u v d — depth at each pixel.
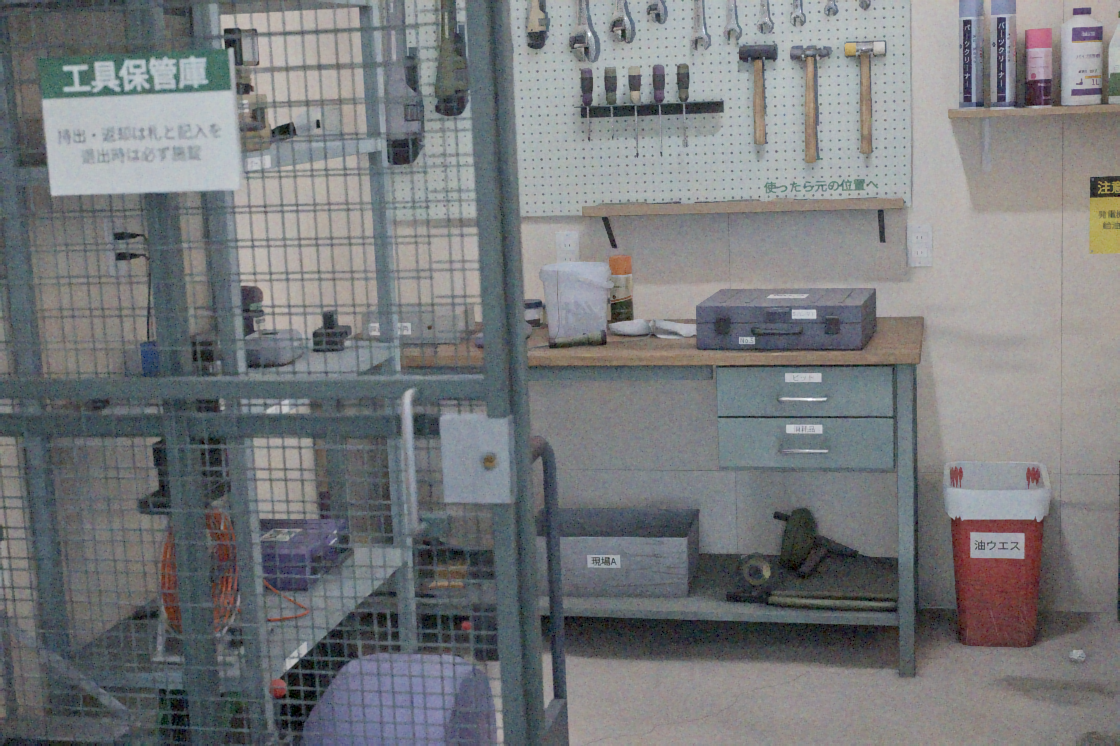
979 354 4.665
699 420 4.879
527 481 2.445
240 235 4.128
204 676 2.620
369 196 4.984
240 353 3.024
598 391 4.932
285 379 2.458
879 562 4.758
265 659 3.127
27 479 3.170
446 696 2.769
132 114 2.432
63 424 2.604
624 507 4.978
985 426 4.697
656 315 4.852
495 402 2.389
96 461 3.426
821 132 4.632
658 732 4.009
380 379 2.424
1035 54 4.320
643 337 4.532
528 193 4.850
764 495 4.875
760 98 4.615
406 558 3.946
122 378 2.529
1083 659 4.342
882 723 4.001
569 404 4.959
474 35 2.301
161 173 2.438
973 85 4.444
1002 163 4.561
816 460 4.230
